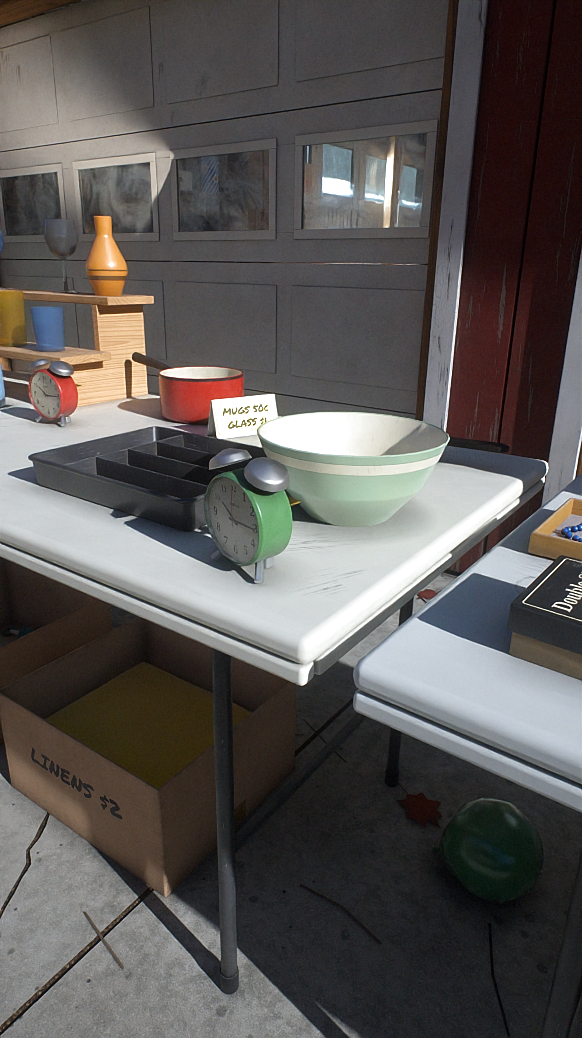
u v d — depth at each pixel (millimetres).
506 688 523
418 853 1269
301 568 726
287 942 1097
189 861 1206
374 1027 976
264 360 2864
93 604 1686
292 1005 1003
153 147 2909
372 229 2411
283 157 2550
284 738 1405
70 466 947
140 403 1579
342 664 1871
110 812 1197
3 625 2014
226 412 1263
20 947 1081
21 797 1385
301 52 2387
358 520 831
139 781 1111
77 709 1411
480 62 1897
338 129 2390
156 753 1289
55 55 3101
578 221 1877
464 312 2138
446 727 522
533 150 1895
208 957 1071
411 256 2359
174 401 1366
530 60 1839
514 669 548
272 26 2425
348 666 1862
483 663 556
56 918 1130
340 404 2703
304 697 1724
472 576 714
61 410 1318
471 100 1937
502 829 1128
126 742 1316
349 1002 1009
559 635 531
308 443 957
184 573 709
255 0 2437
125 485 848
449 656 565
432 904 1167
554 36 1790
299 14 2353
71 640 1650
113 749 1295
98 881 1199
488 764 501
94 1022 976
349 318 2567
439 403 2253
